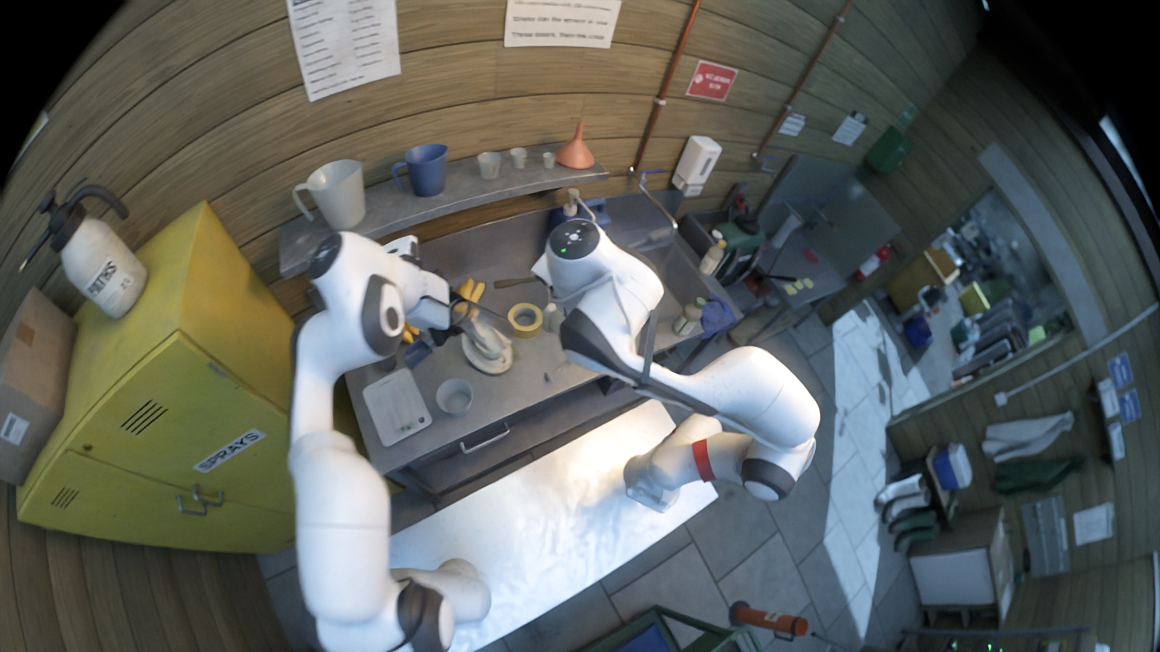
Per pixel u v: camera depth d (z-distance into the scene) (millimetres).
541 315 1157
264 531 1157
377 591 325
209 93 229
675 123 938
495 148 798
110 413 288
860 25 472
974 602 1510
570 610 1742
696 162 1045
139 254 347
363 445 1293
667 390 473
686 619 1317
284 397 714
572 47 569
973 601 1520
